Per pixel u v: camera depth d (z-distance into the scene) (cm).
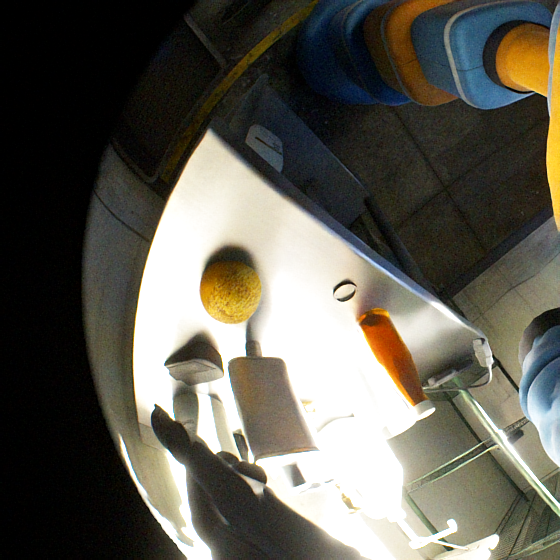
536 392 18.6
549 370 19.1
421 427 135.2
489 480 144.8
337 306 33.6
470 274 225.4
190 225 13.4
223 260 17.8
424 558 57.2
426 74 42.0
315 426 54.9
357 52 42.1
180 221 12.3
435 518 82.0
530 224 225.8
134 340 10.2
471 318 214.0
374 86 51.8
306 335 33.3
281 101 52.9
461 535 82.1
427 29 30.3
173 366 16.7
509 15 26.6
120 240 17.9
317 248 25.8
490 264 223.6
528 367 20.9
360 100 75.0
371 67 47.3
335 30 40.9
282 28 42.9
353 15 33.5
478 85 35.1
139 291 10.1
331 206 89.1
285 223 21.3
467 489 118.6
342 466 52.2
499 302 212.3
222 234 16.8
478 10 24.9
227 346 24.2
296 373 37.2
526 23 27.3
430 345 58.4
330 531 43.2
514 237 225.8
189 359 18.1
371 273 33.6
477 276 223.3
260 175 16.6
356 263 30.9
